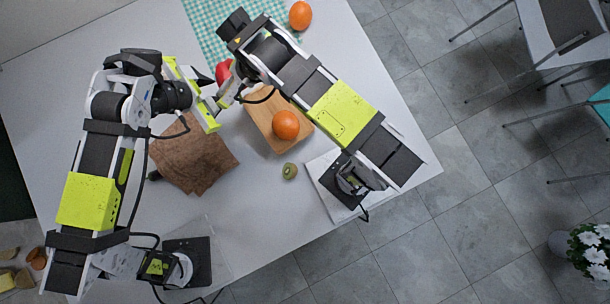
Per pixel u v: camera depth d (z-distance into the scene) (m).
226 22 0.410
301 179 0.831
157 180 0.820
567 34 1.091
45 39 0.894
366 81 0.866
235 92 0.529
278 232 0.813
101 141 0.389
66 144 0.861
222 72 0.605
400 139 0.358
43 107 0.878
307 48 0.885
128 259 0.443
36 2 0.776
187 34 0.900
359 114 0.365
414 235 1.652
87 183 0.377
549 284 1.601
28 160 0.857
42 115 0.875
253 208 0.823
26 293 1.657
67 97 0.881
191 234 0.805
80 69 0.892
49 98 0.881
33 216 1.227
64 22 0.871
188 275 0.711
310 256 1.649
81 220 0.370
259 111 0.770
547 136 1.712
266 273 1.642
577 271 1.607
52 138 0.864
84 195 0.375
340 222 0.812
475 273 1.617
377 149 0.359
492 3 1.833
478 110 1.742
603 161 1.685
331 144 0.843
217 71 0.610
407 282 1.619
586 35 1.007
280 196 0.826
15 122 0.874
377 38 1.819
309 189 0.827
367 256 1.643
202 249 0.784
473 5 1.834
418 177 0.825
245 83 0.497
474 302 1.597
